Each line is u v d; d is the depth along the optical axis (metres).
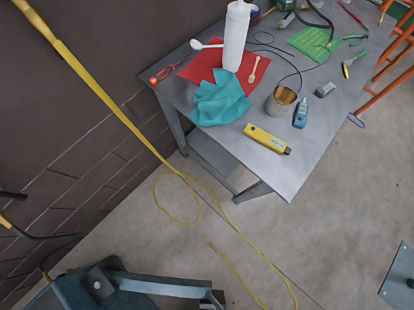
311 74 0.639
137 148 1.008
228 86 0.549
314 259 1.143
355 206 1.273
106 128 0.721
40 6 0.318
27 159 0.523
